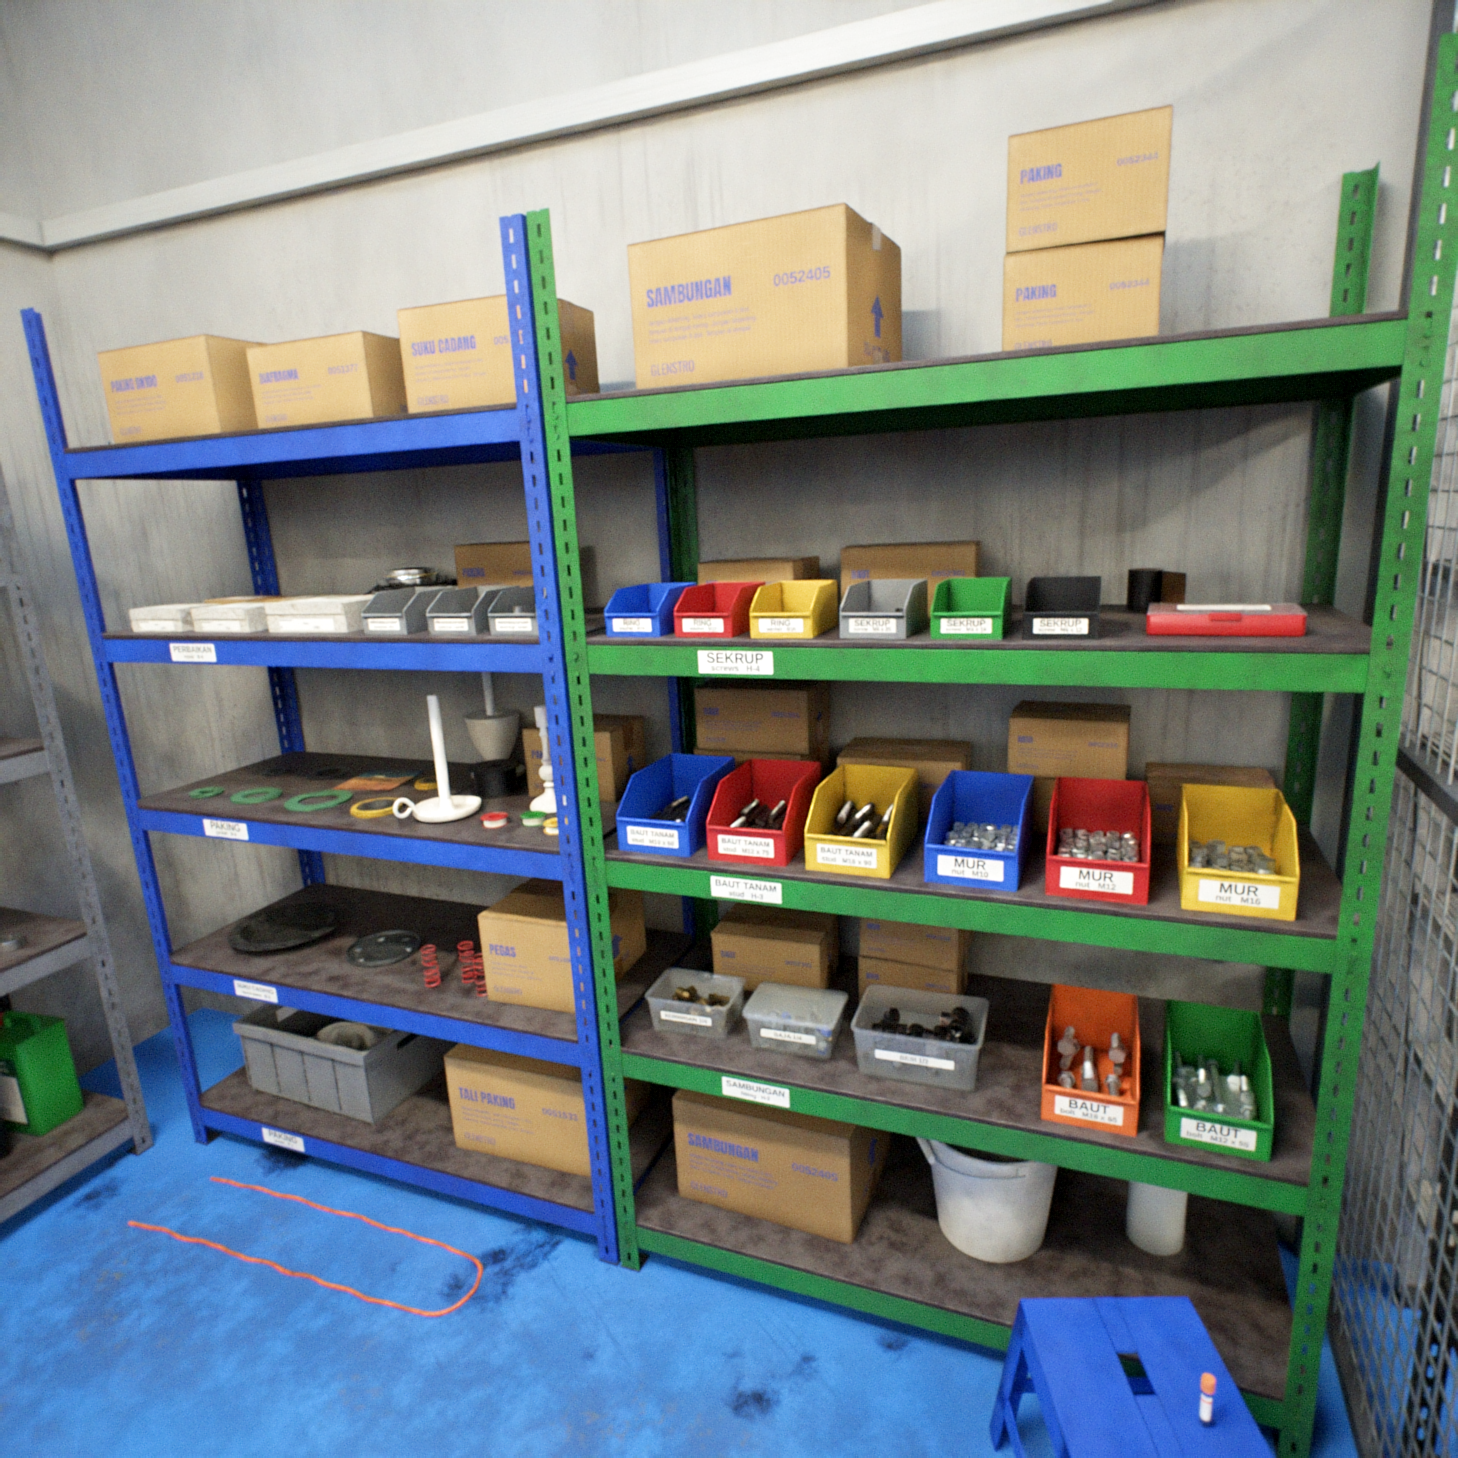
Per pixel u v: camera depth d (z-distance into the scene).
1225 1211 1.851
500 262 2.058
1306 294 1.536
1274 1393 1.477
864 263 1.454
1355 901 1.261
